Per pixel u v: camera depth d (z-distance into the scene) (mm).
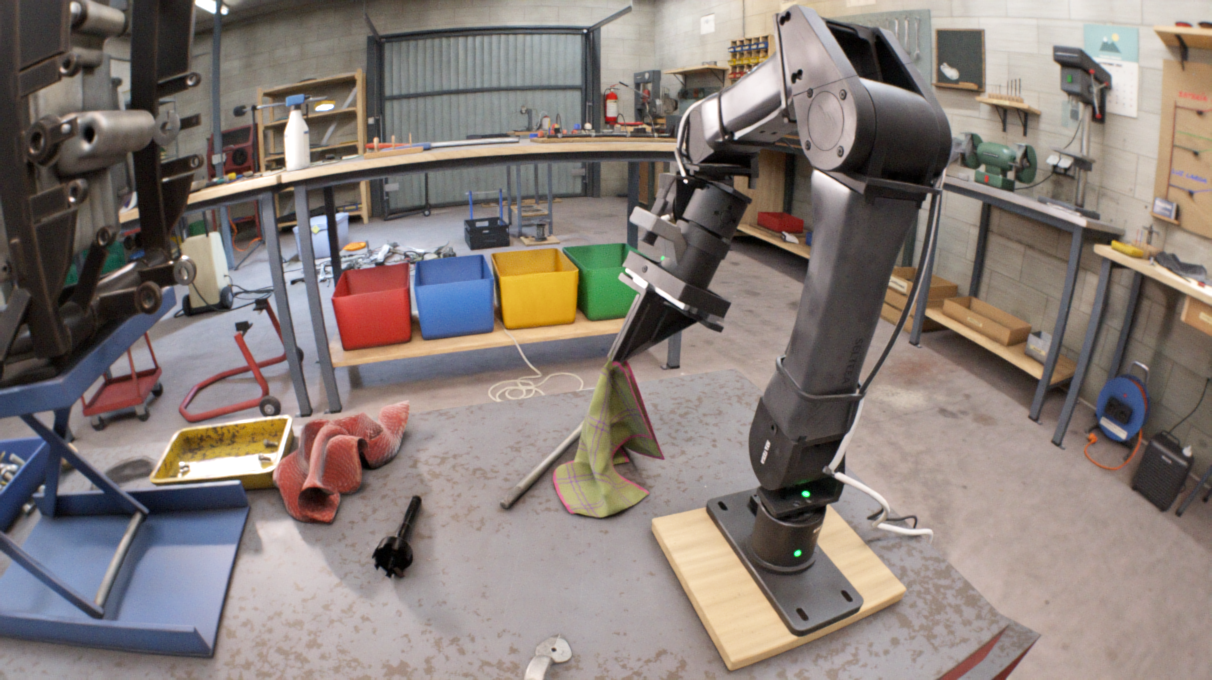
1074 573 969
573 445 680
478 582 467
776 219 3580
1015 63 1802
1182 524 983
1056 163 1695
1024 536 1146
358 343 1852
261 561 455
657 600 452
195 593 388
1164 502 1052
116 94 290
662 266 553
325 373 1731
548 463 626
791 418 389
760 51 3693
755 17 3873
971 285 2417
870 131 258
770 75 353
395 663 373
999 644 690
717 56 4608
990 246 2302
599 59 5685
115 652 294
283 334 1628
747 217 3991
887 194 285
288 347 1651
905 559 471
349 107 5154
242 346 1636
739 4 4034
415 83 5332
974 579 1047
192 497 491
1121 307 1549
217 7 2893
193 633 315
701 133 501
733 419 736
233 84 4515
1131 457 1316
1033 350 1815
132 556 406
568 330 2025
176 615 356
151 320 357
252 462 605
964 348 2374
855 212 293
